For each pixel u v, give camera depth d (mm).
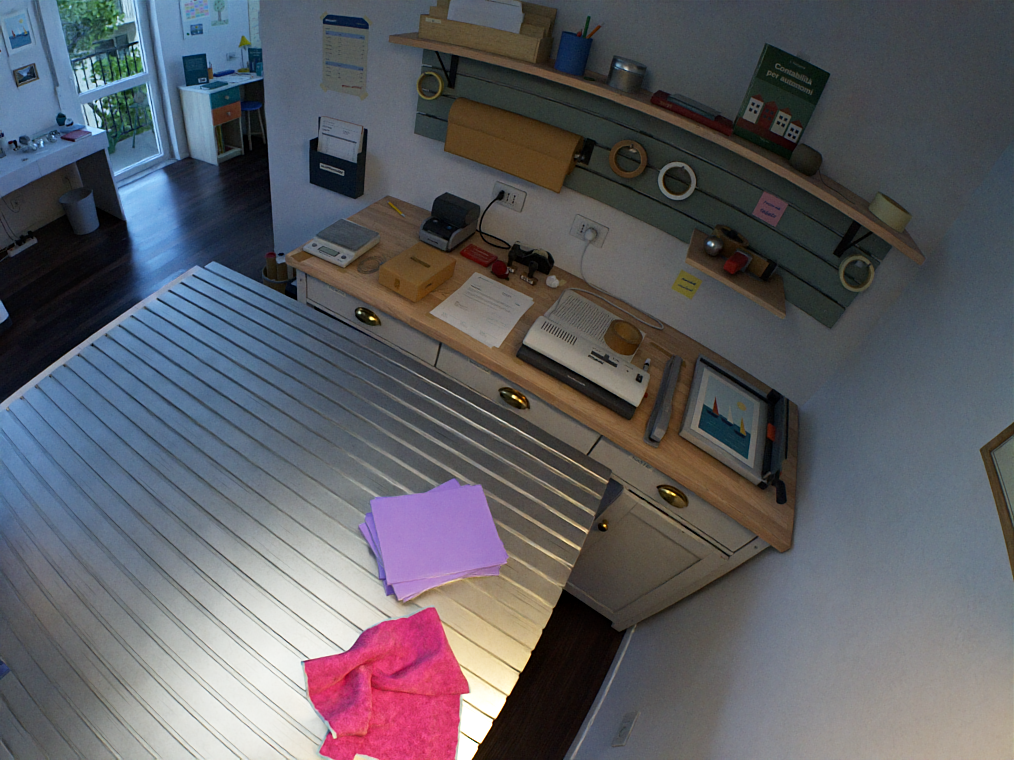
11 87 2660
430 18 1075
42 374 1182
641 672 1272
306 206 2157
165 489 969
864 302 841
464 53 1055
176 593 833
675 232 1149
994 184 418
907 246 575
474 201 1588
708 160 978
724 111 868
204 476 990
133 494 960
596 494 957
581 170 1237
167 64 3503
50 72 2812
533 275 1485
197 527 917
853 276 820
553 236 1468
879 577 527
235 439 1049
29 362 2500
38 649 750
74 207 3164
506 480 982
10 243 3358
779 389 1173
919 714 308
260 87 4094
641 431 1084
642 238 1256
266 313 1327
